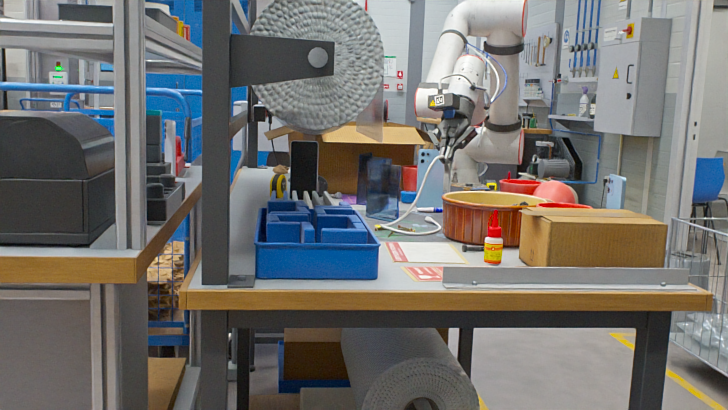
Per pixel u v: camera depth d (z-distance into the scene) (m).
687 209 4.879
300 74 1.091
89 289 1.121
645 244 1.222
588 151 6.197
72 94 3.449
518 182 1.886
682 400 2.879
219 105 1.070
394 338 1.665
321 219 1.313
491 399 2.820
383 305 1.115
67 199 1.091
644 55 4.932
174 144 1.828
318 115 1.157
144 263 1.127
